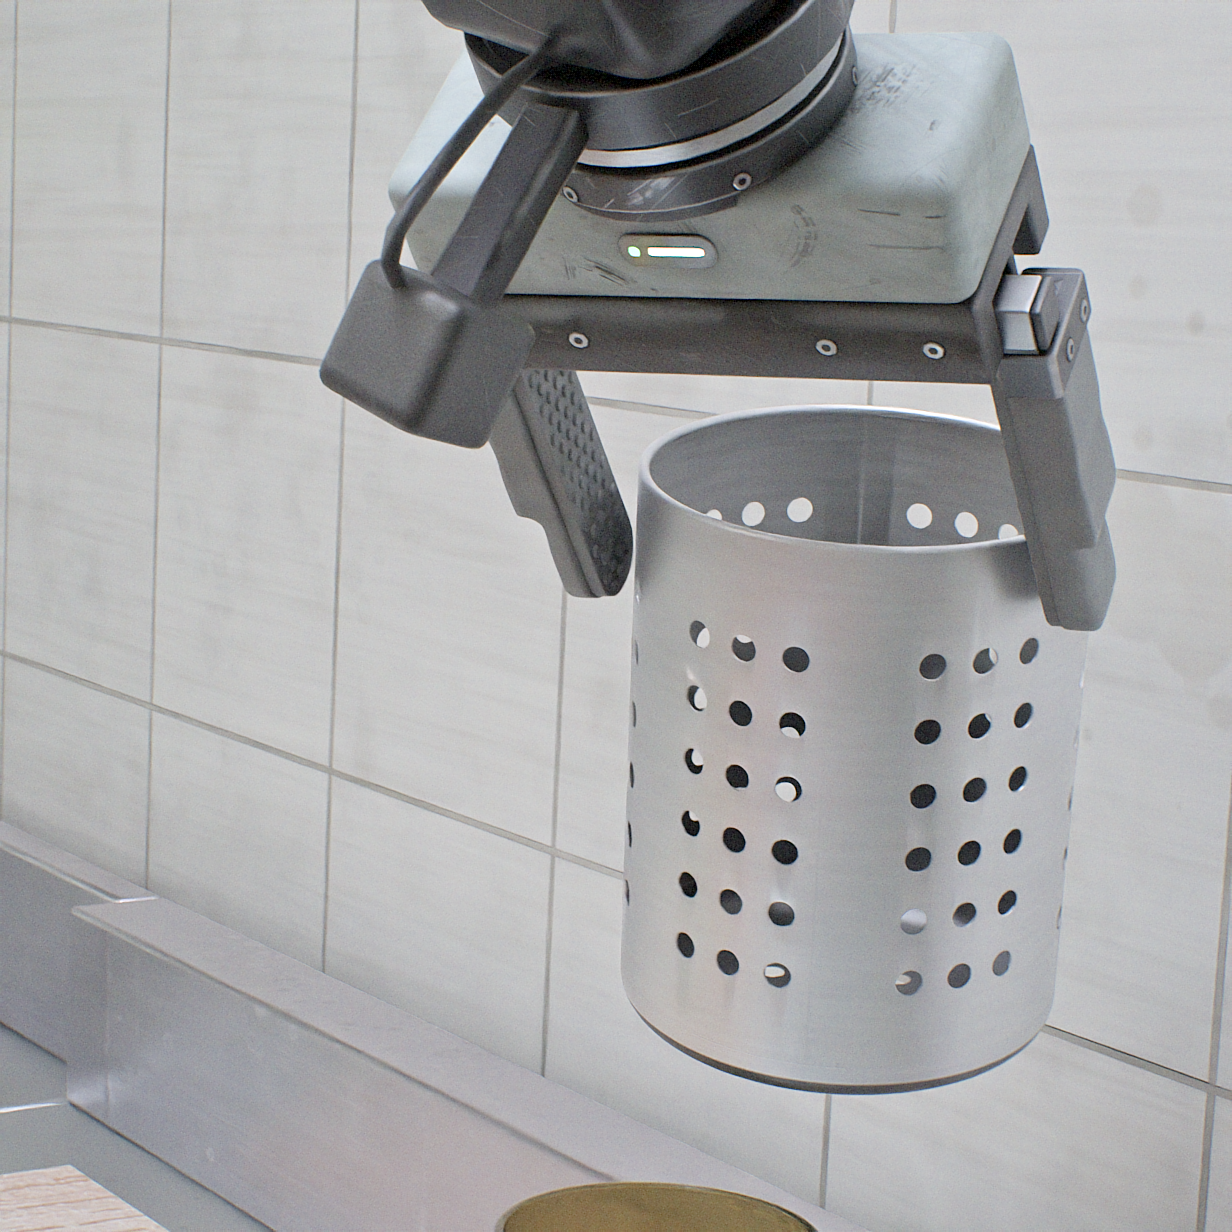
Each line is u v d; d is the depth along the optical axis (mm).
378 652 1104
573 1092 985
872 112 552
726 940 665
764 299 569
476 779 1053
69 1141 1169
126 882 1252
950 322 556
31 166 1336
